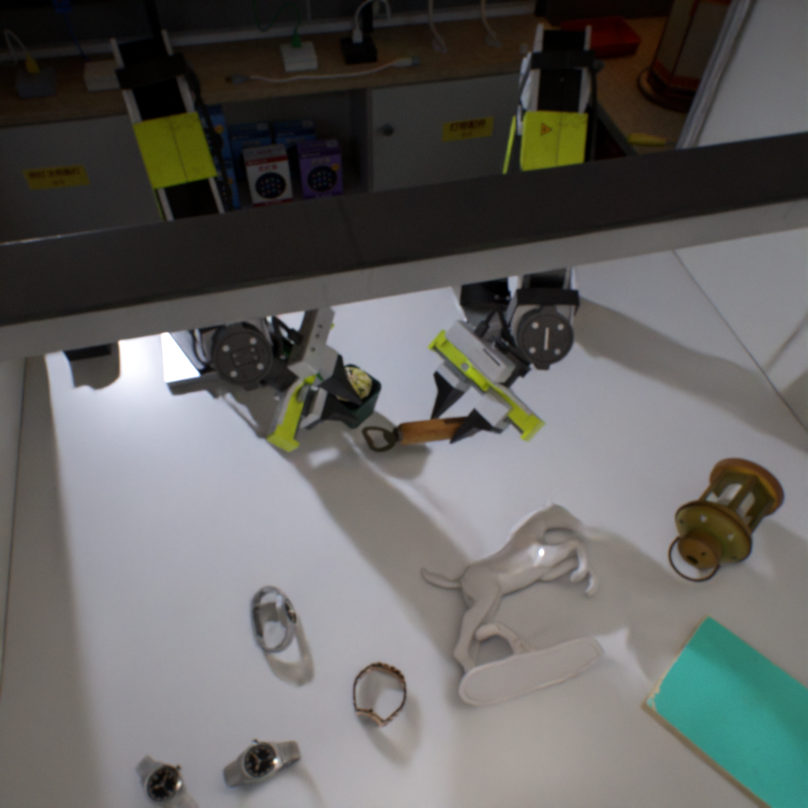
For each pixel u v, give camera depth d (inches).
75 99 66.12
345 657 32.91
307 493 38.19
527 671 30.86
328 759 30.28
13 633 33.34
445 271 8.45
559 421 41.41
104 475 38.67
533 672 31.05
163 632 33.48
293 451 39.83
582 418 41.57
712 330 46.08
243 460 39.41
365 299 8.49
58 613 33.96
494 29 75.95
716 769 30.17
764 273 42.18
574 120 31.14
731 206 8.85
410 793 29.55
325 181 81.34
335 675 32.41
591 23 79.72
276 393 32.45
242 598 34.56
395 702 31.74
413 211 8.66
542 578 34.40
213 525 36.94
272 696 31.81
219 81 68.50
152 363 43.59
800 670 32.89
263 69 70.03
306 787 29.62
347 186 84.49
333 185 82.03
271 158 77.28
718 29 65.30
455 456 39.80
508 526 37.18
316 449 39.93
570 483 38.85
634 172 9.23
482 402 33.66
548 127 31.21
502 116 76.60
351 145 87.52
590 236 8.59
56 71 69.14
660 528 37.26
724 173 9.25
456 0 76.80
